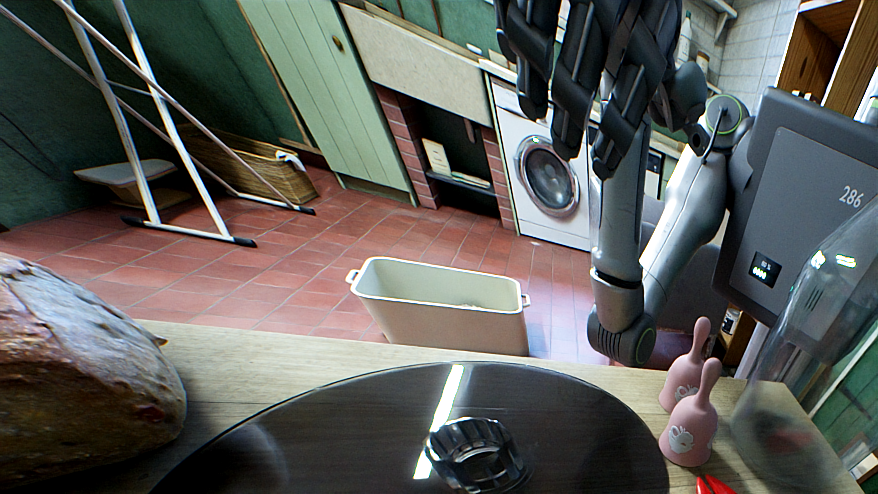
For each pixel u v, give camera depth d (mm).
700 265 1311
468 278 1363
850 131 377
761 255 519
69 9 902
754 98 1929
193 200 1387
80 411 129
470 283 1380
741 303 592
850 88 1094
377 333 1228
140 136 1324
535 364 308
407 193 2055
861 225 416
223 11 1618
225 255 1232
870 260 429
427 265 1272
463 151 2262
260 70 1779
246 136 1768
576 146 159
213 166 1462
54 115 1104
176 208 1316
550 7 127
